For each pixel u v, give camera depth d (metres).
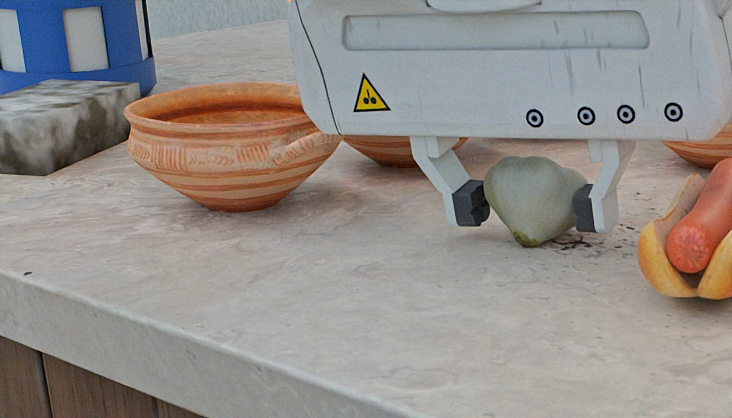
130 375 0.597
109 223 0.703
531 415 0.487
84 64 0.944
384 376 0.520
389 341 0.552
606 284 0.613
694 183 0.647
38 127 0.779
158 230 0.692
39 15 0.924
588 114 0.606
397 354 0.540
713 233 0.556
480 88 0.619
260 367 0.537
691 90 0.584
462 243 0.669
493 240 0.673
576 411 0.490
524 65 0.606
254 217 0.711
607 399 0.499
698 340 0.551
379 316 0.578
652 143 0.852
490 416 0.486
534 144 0.851
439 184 0.661
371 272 0.630
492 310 0.584
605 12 0.584
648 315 0.577
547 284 0.614
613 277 0.622
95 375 0.655
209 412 0.568
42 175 0.788
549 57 0.601
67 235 0.685
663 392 0.504
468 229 0.690
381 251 0.658
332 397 0.515
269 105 0.761
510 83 0.613
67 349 0.623
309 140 0.675
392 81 0.634
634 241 0.670
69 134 0.808
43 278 0.625
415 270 0.632
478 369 0.525
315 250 0.660
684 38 0.574
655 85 0.589
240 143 0.676
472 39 0.612
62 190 0.761
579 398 0.500
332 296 0.601
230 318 0.577
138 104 0.719
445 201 0.665
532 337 0.555
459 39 0.615
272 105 0.761
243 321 0.574
